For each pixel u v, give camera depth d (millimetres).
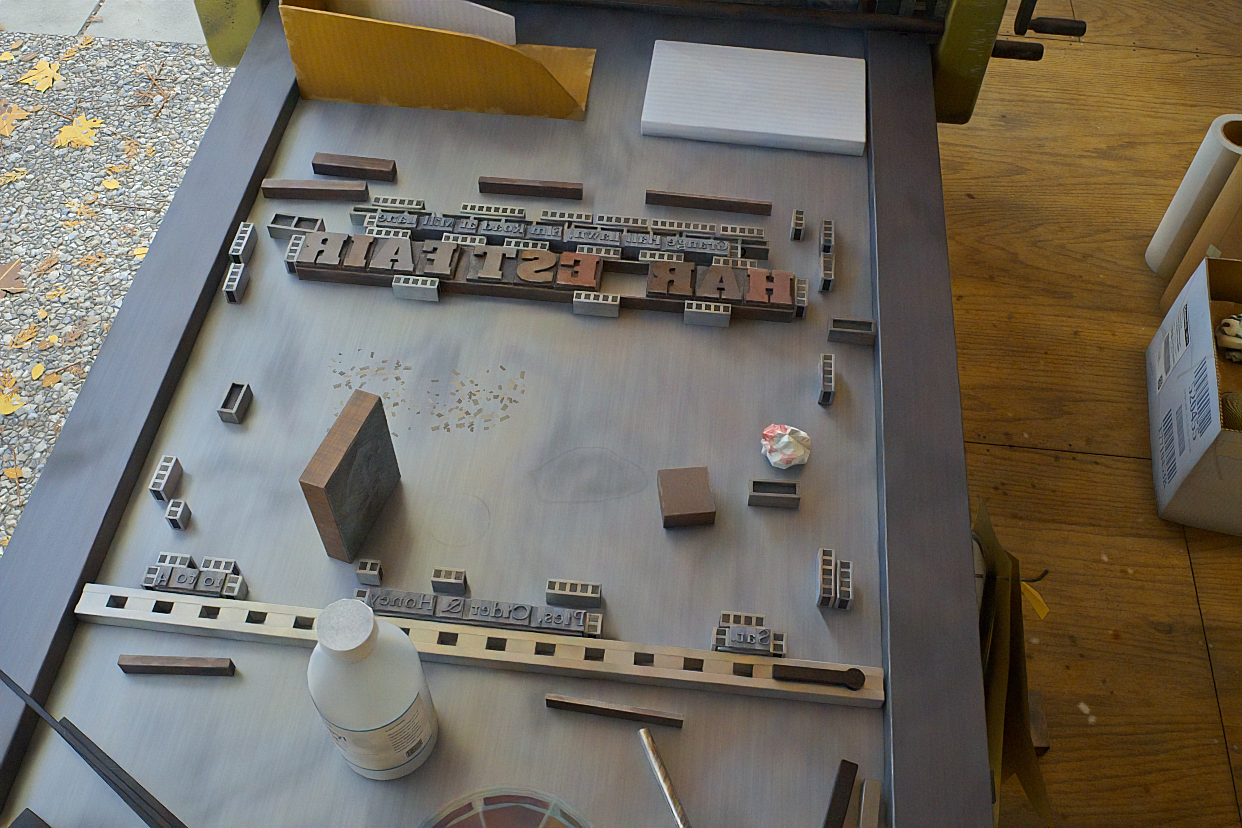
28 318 2198
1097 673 1795
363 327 1073
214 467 980
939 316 1059
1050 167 2488
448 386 1034
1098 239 2360
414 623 879
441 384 1035
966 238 2356
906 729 826
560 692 865
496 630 876
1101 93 2641
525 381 1038
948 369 1023
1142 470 2023
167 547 933
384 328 1073
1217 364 1932
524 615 877
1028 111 2598
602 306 1073
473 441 999
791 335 1074
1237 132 2102
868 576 926
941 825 786
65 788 816
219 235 1110
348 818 807
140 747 834
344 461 855
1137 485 2004
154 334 1035
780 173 1204
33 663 847
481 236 1118
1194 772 1702
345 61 1219
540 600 910
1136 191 2447
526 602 909
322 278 1103
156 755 831
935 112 1232
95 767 802
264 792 817
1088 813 1665
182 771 825
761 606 909
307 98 1265
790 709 859
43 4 2802
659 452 994
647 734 830
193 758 830
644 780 826
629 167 1207
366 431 878
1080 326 2219
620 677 863
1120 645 1824
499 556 933
